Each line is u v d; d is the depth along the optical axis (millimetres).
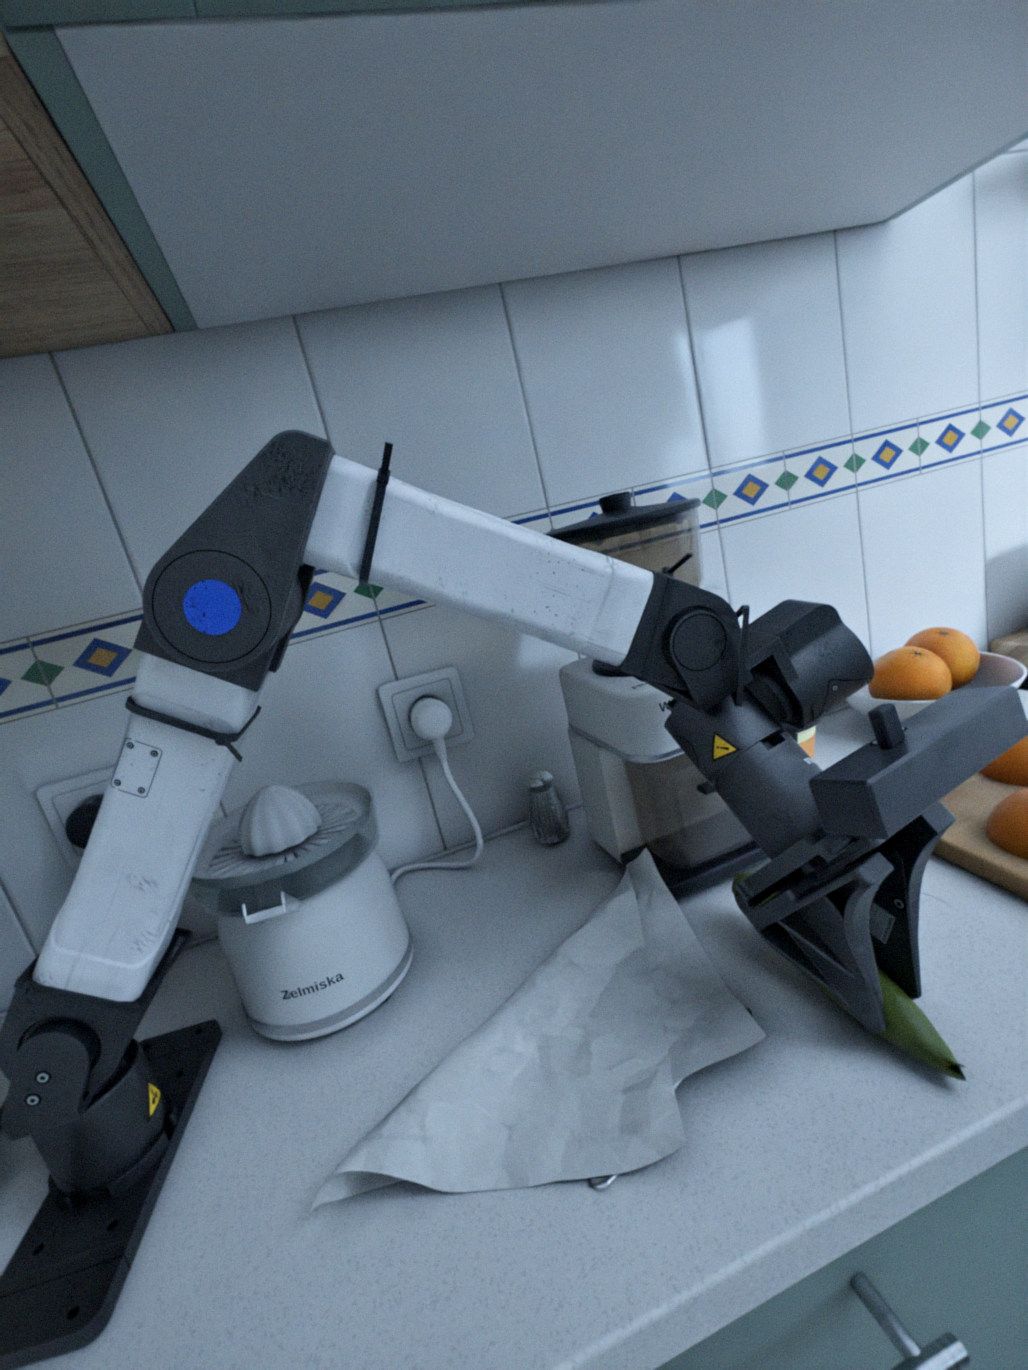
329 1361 276
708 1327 274
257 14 256
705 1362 301
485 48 301
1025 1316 373
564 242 539
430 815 677
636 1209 303
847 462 742
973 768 280
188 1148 398
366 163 365
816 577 759
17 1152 430
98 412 530
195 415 550
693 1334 272
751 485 712
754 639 379
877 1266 325
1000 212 738
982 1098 314
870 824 256
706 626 341
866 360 725
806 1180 297
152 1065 463
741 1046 348
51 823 569
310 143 337
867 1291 314
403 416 597
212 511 286
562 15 293
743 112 409
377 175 379
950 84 441
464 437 616
